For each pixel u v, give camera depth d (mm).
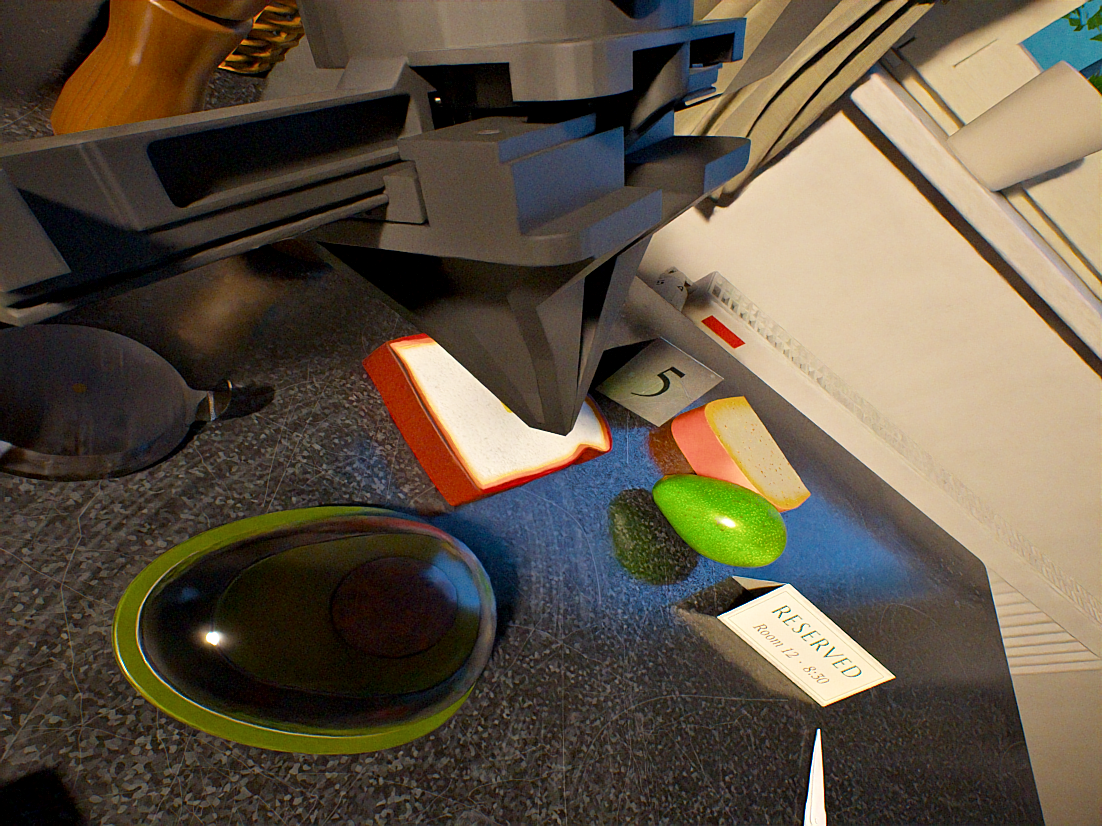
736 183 705
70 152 58
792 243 793
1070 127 618
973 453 941
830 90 606
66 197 59
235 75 406
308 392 315
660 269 870
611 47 77
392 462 323
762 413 594
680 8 92
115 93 279
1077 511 963
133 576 231
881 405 926
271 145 78
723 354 611
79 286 63
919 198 716
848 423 840
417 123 90
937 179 663
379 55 87
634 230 97
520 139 80
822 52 585
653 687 347
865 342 862
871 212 741
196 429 273
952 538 708
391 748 252
